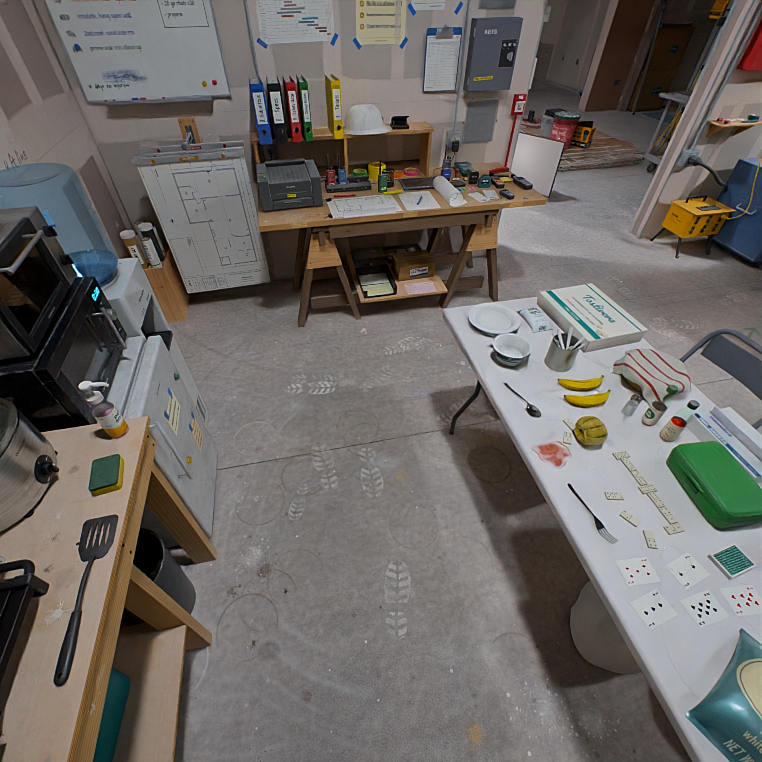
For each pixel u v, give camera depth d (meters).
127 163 2.616
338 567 1.760
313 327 2.961
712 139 3.355
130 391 1.373
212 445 2.051
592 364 1.580
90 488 0.982
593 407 1.424
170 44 2.260
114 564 0.890
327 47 2.421
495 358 1.608
